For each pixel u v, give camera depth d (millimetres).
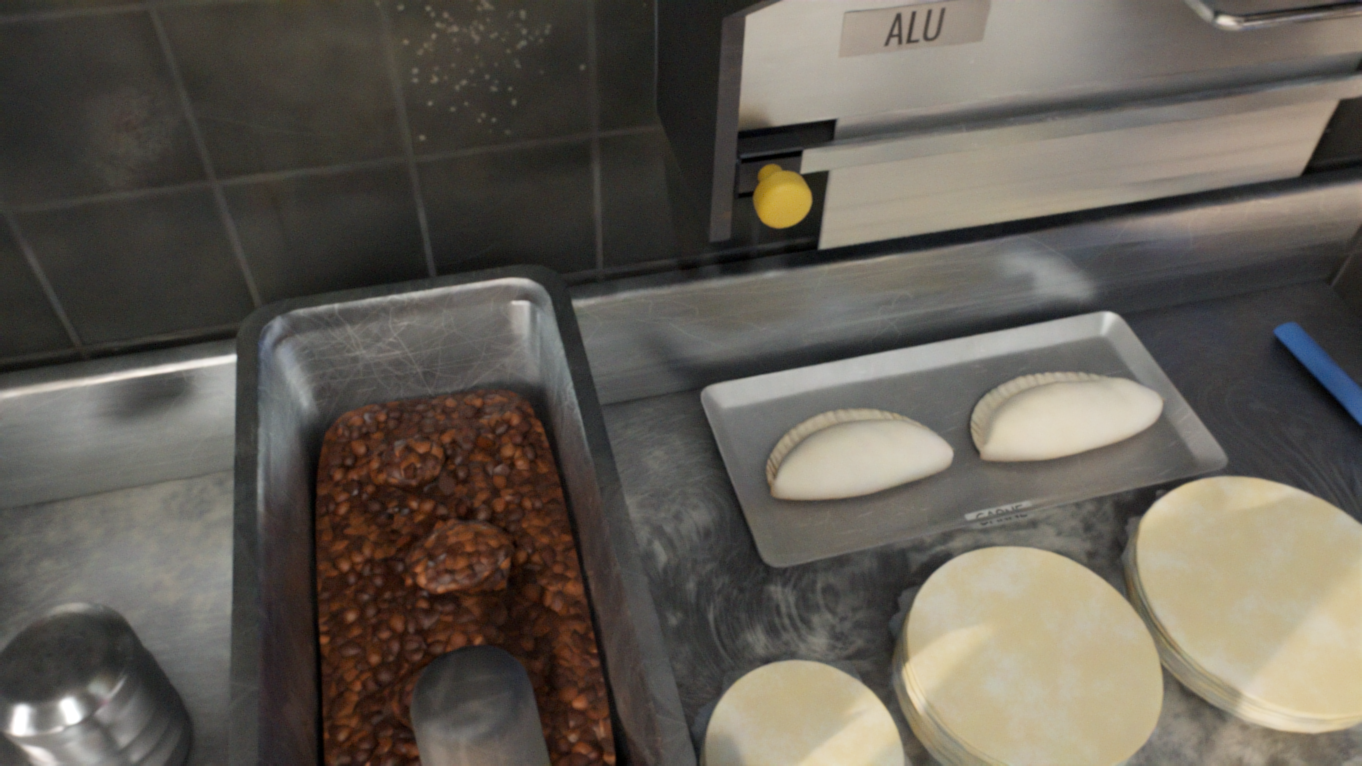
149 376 633
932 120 544
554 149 616
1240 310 834
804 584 663
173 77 532
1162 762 594
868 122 535
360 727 506
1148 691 582
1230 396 775
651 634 470
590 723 515
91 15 501
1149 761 595
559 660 533
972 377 778
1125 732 566
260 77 542
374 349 622
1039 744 560
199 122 551
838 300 734
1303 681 600
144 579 652
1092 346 802
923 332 781
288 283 637
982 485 714
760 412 751
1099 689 582
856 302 740
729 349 742
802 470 688
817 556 664
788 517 693
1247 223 783
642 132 623
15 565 656
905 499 705
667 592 656
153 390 641
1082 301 801
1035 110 556
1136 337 792
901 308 756
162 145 555
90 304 613
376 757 493
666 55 559
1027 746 559
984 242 729
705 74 489
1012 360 790
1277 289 851
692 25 497
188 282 619
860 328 760
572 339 585
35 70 512
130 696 516
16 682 498
